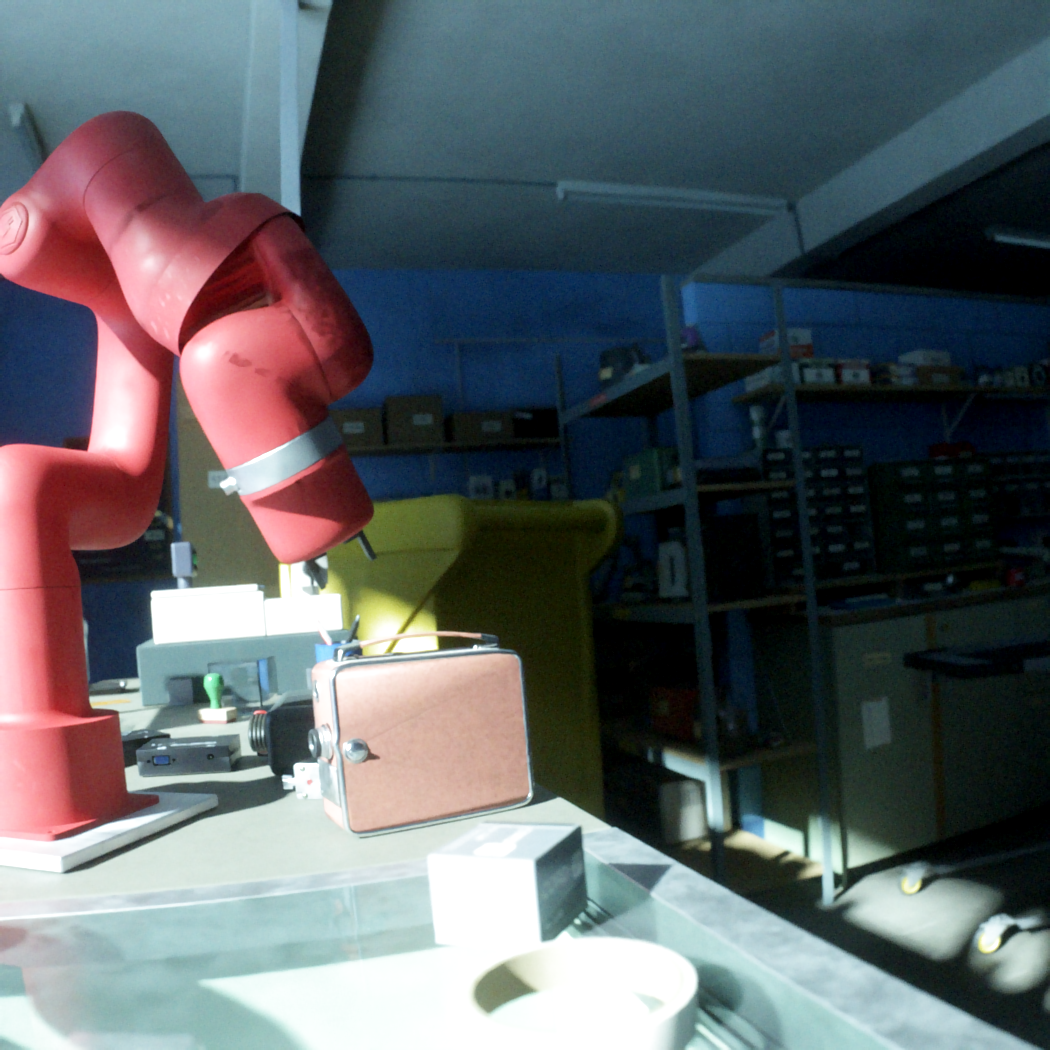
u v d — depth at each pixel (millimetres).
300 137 2944
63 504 651
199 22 2621
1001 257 5660
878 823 2774
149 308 580
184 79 2942
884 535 3230
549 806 660
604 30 2926
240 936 486
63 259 646
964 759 2900
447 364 5269
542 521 2606
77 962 457
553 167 4031
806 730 2927
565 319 5513
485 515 2400
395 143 3653
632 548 5139
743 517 2754
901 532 3167
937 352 3394
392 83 3166
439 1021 535
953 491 3258
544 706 2746
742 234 5077
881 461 3488
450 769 638
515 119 3540
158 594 1459
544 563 2812
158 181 598
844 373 3238
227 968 501
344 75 3071
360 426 4819
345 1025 517
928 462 3241
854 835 2743
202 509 2982
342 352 581
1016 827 3042
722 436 3280
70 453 683
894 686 2833
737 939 384
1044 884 2477
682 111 3557
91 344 4681
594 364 5541
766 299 3395
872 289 3543
